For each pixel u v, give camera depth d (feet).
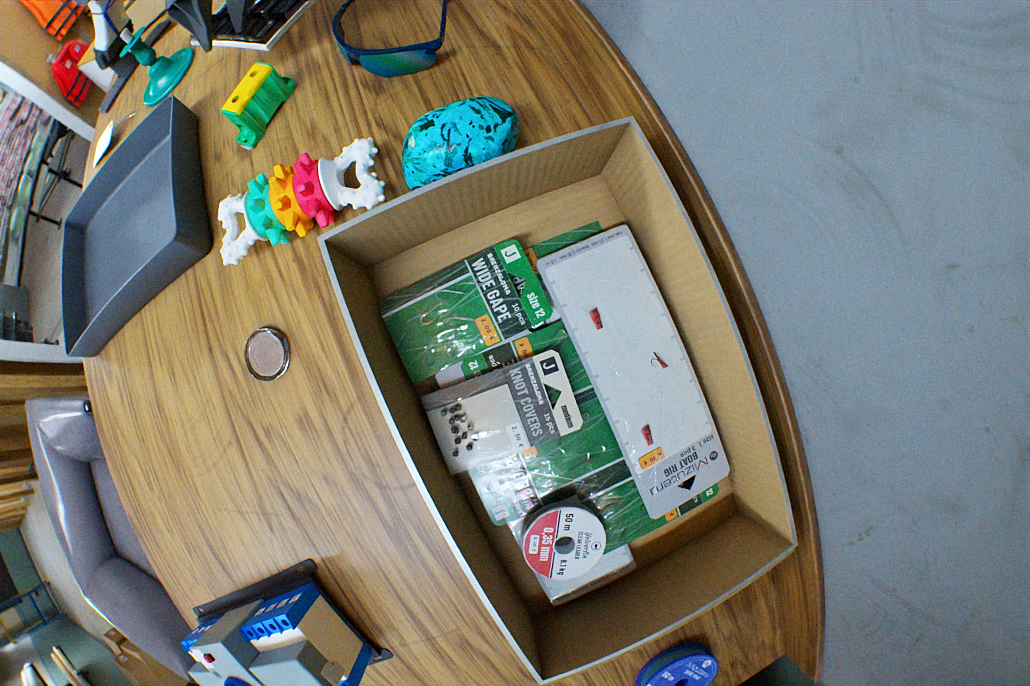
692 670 0.869
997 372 0.199
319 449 0.910
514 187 0.849
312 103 0.956
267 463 0.896
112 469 0.829
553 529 0.822
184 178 0.803
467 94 0.988
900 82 0.221
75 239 0.770
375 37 0.981
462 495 0.884
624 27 0.679
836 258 0.482
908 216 0.315
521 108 0.996
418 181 0.856
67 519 1.221
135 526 0.825
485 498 0.887
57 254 3.224
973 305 0.238
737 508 0.965
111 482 1.831
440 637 0.900
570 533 0.824
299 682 0.584
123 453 0.842
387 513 0.914
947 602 0.213
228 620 0.721
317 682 0.590
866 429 0.514
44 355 1.755
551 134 0.997
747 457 0.826
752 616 0.965
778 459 0.706
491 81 0.995
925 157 0.245
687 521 0.953
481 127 0.768
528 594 0.913
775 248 0.617
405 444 0.665
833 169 0.413
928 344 0.341
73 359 2.381
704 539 0.920
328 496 0.905
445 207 0.795
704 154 0.688
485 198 0.842
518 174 0.787
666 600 0.760
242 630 0.663
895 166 0.303
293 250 0.932
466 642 0.904
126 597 1.351
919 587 0.335
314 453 0.909
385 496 0.916
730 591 0.684
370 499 0.913
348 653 0.764
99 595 1.113
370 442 0.922
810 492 0.726
